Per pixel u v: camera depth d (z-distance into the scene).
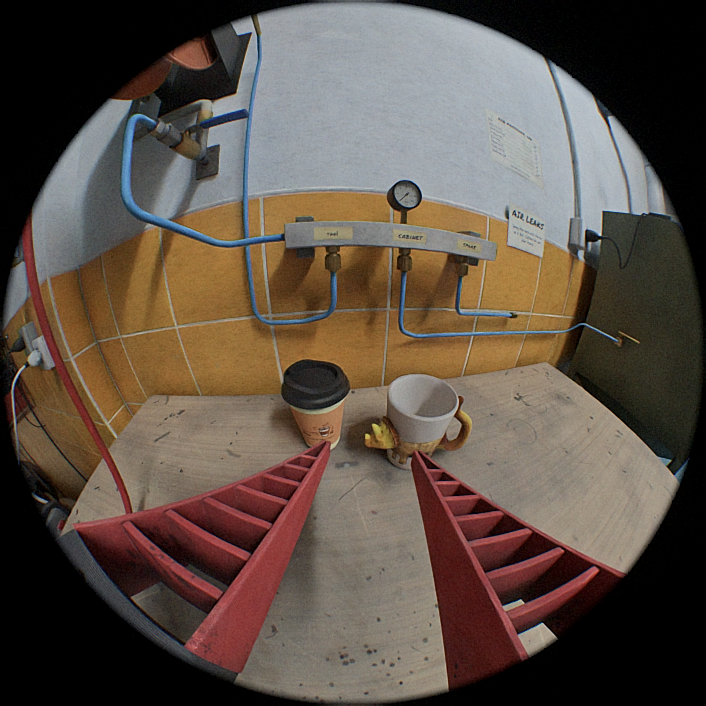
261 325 0.335
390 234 0.232
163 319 0.292
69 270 0.146
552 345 0.478
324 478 0.224
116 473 0.096
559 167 0.222
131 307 0.262
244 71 0.100
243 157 0.204
